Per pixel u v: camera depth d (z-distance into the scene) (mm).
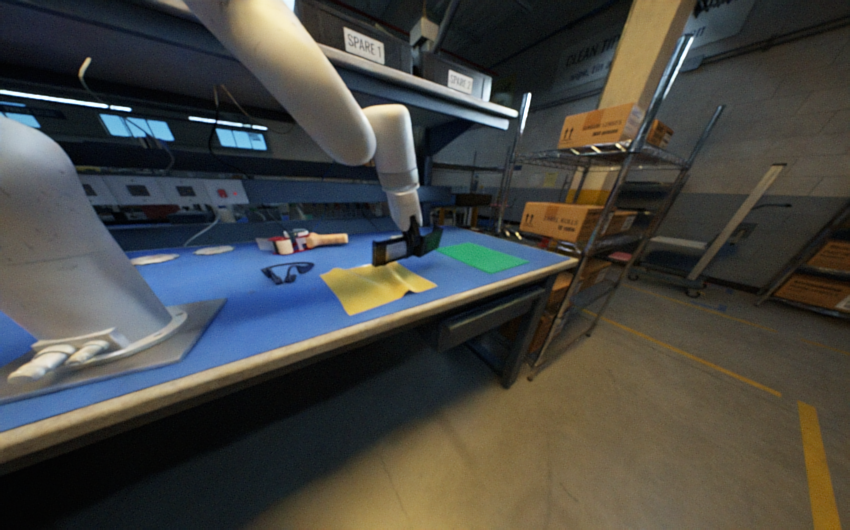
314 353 314
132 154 622
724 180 2301
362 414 961
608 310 1883
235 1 187
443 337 539
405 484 741
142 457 786
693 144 2415
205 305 374
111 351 257
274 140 4481
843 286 1743
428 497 712
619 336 1547
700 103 2313
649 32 1077
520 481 759
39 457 227
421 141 1022
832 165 1834
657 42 1064
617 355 1365
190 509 667
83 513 652
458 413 980
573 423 956
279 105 901
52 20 372
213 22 197
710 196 2402
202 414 937
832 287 1768
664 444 888
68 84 696
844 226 1703
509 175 966
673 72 524
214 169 723
